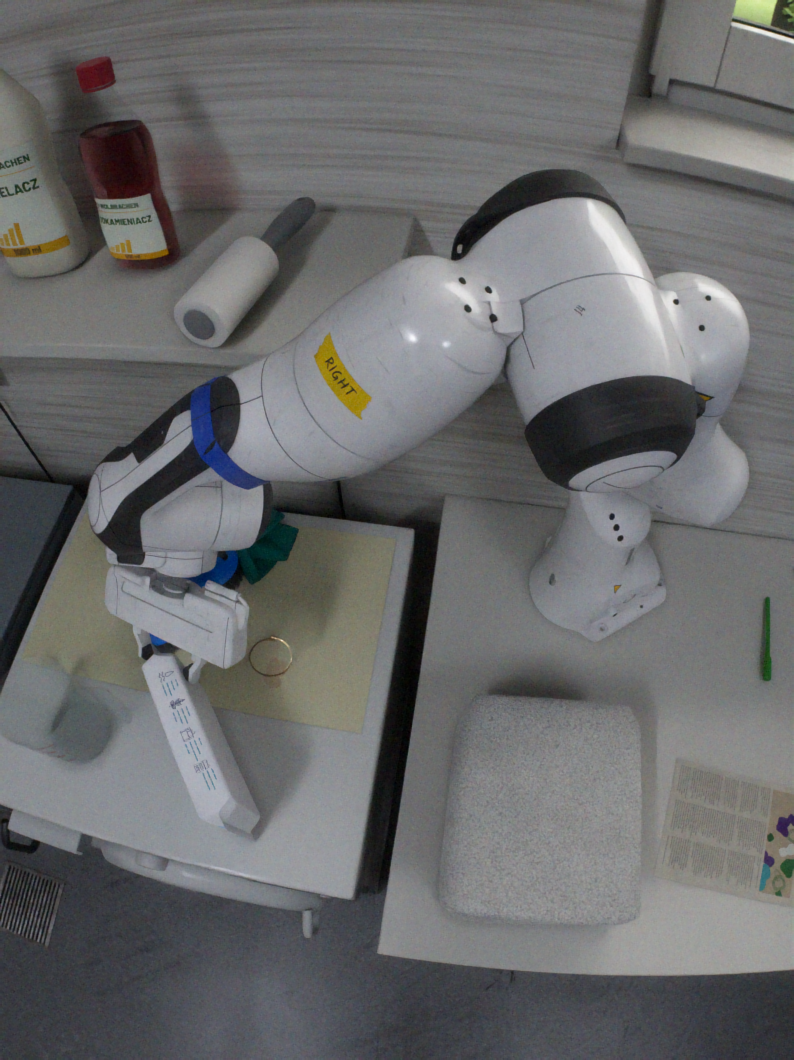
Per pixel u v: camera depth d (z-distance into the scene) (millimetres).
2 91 420
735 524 982
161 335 516
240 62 502
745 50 506
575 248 327
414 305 317
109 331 523
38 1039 1135
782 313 636
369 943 1337
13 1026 1145
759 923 650
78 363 896
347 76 507
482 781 682
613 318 316
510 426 885
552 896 608
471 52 473
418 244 661
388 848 1473
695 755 786
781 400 744
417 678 1735
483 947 658
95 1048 1143
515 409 855
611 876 616
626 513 722
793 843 705
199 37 480
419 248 665
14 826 787
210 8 455
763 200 531
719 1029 1166
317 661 871
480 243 357
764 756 778
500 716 725
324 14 457
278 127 559
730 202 543
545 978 1279
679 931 655
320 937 1344
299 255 583
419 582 1315
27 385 955
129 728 810
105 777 769
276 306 535
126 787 763
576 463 332
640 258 339
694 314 370
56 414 1013
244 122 557
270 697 840
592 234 329
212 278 477
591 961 642
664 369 318
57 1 441
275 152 584
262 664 868
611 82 472
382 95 520
